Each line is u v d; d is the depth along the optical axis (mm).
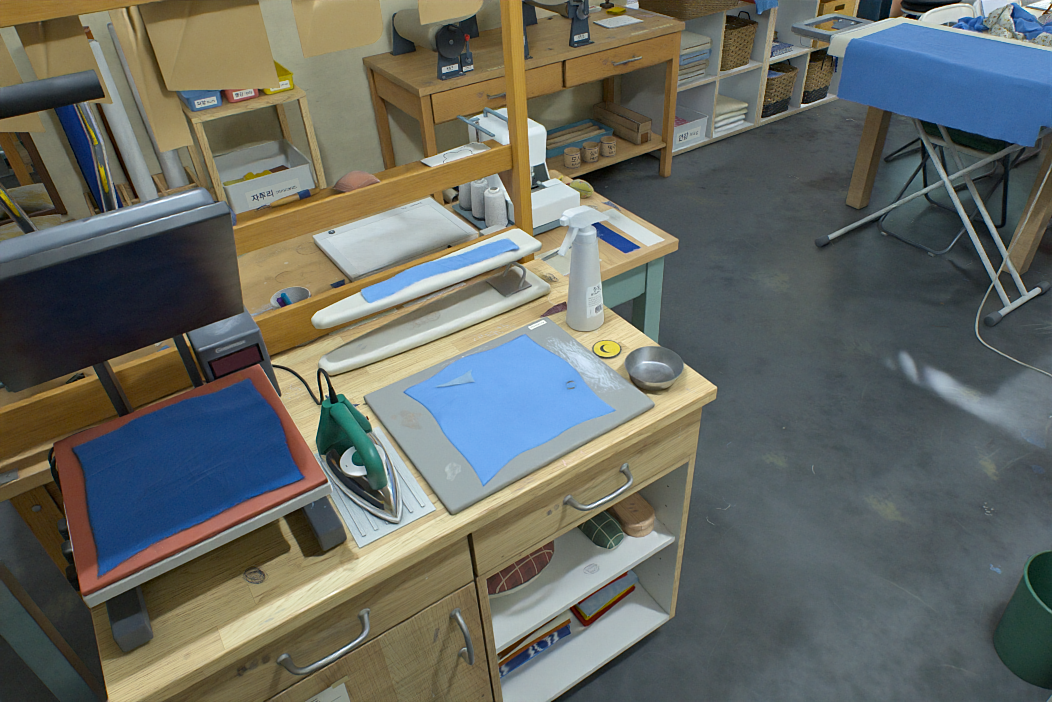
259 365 1220
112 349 1025
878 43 2788
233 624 1006
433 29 2982
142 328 1011
